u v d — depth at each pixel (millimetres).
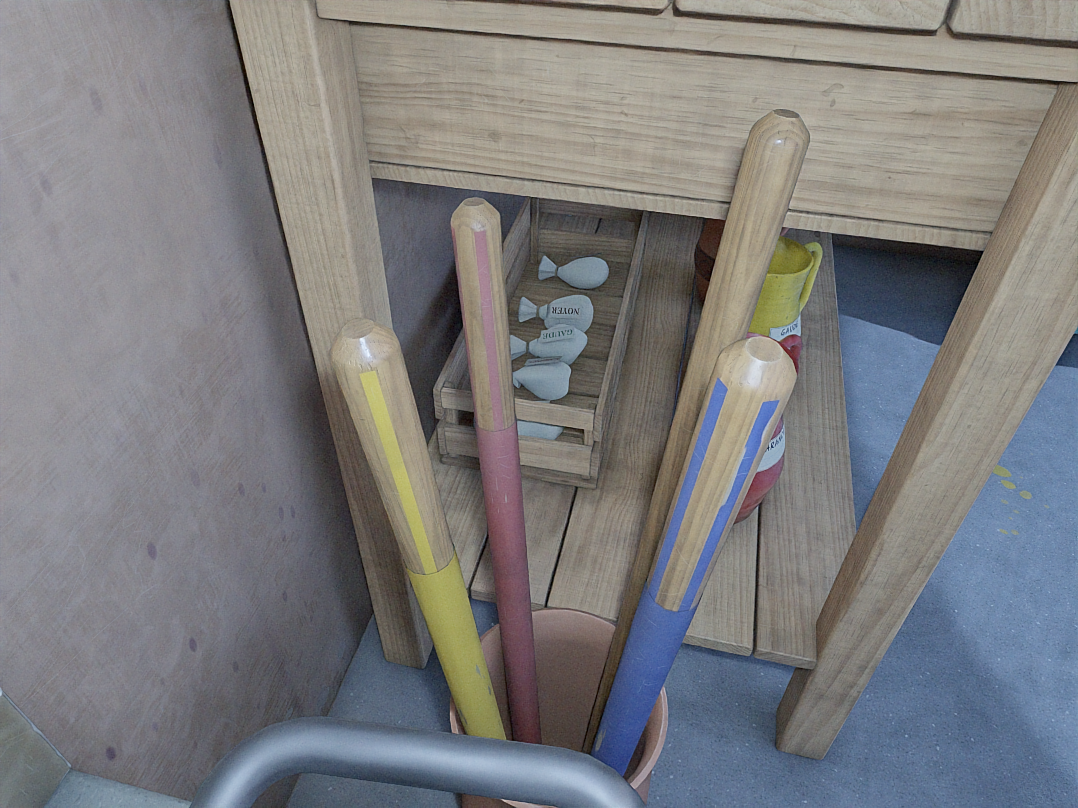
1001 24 365
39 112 410
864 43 421
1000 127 478
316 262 599
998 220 508
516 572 565
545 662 693
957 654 1024
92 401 482
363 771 168
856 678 793
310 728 171
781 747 919
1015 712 966
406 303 997
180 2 501
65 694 501
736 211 369
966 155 493
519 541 549
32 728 455
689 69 498
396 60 538
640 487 970
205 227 564
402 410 311
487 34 512
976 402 544
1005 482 1250
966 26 368
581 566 881
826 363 1153
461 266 419
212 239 574
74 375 464
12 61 390
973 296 530
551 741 813
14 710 439
